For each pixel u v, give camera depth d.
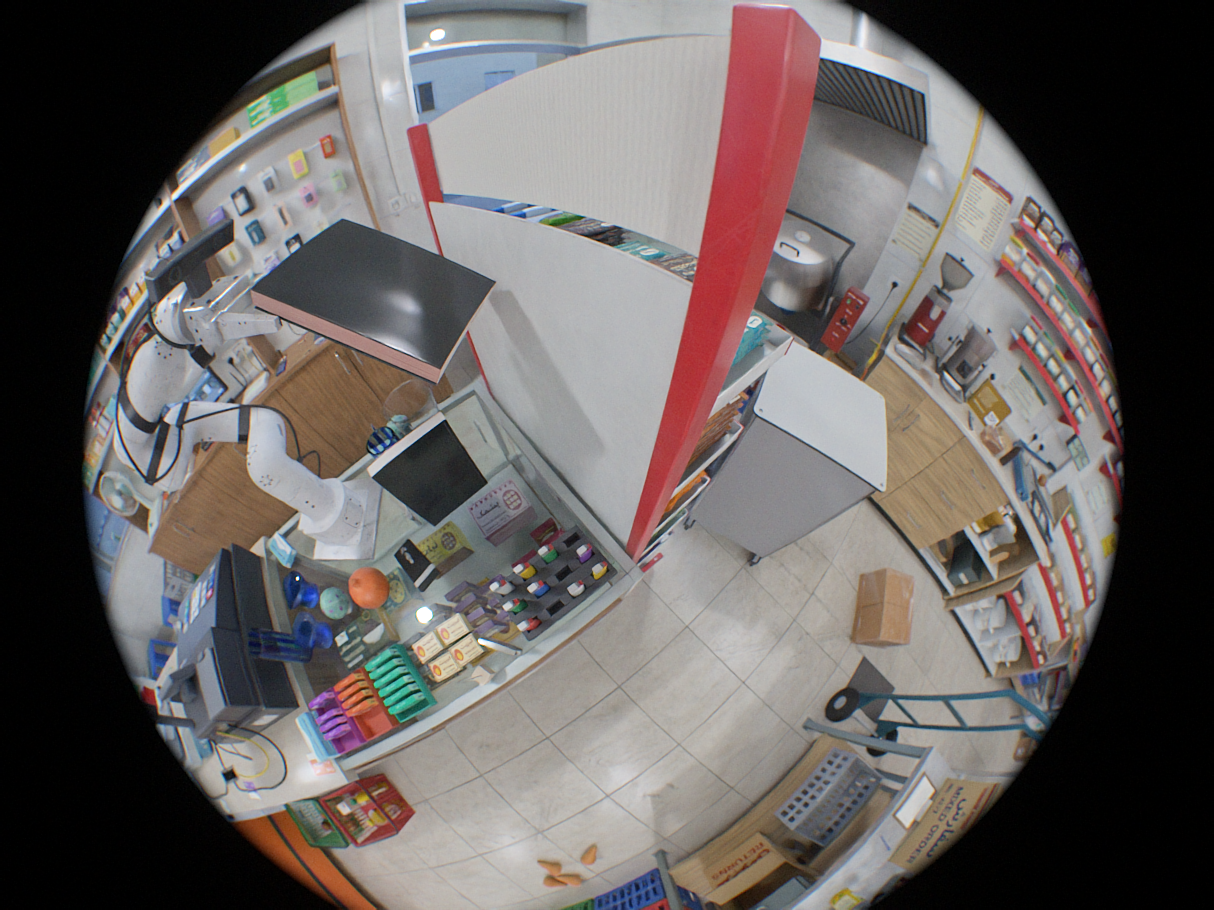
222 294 0.108
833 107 0.541
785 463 0.795
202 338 0.114
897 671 0.950
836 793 0.549
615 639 1.202
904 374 0.942
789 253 1.006
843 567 1.316
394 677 0.353
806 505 0.860
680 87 0.070
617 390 0.253
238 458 0.862
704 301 0.129
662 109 0.086
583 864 0.563
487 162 0.209
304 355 0.949
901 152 0.469
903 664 0.962
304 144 0.383
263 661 0.283
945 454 0.893
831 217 1.080
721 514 1.217
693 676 1.105
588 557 0.484
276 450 0.320
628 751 0.930
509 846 0.603
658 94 0.079
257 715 0.191
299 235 0.701
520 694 1.061
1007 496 0.592
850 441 0.676
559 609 0.467
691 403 0.182
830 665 1.055
